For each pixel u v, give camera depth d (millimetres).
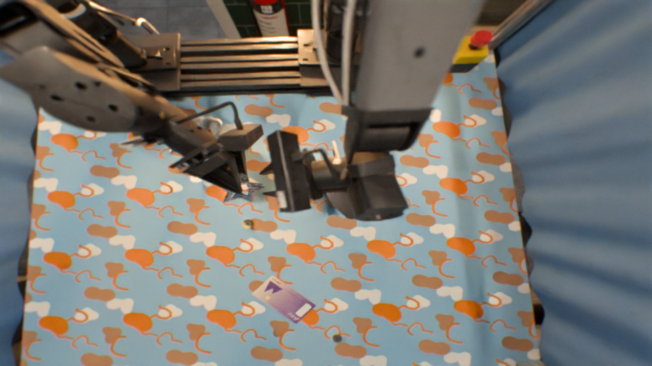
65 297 387
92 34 293
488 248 399
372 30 106
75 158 413
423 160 416
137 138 211
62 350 378
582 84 311
